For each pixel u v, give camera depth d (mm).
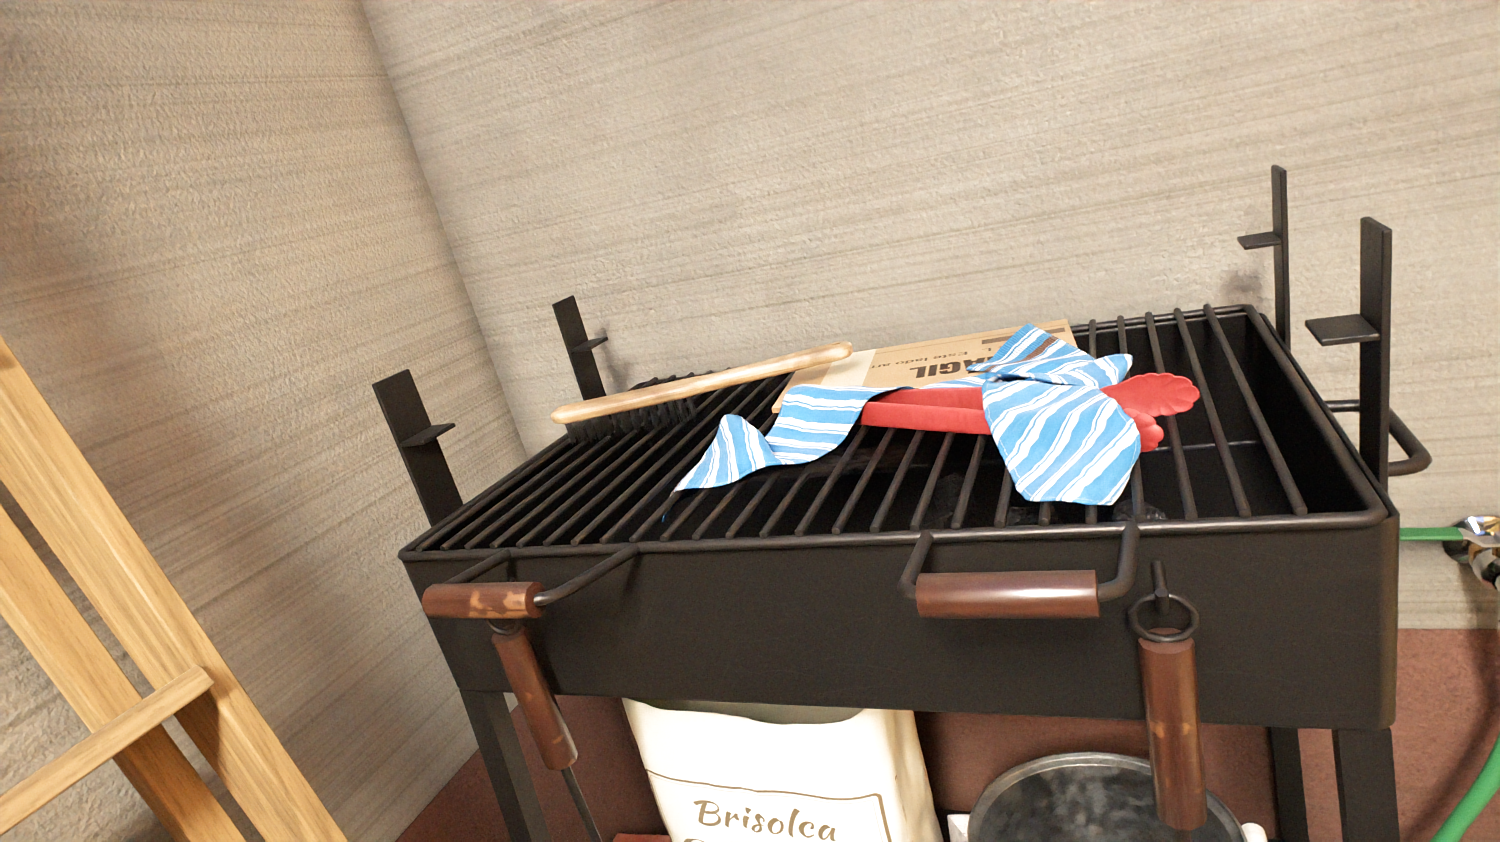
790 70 821
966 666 516
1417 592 824
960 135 794
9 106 630
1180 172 746
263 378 798
